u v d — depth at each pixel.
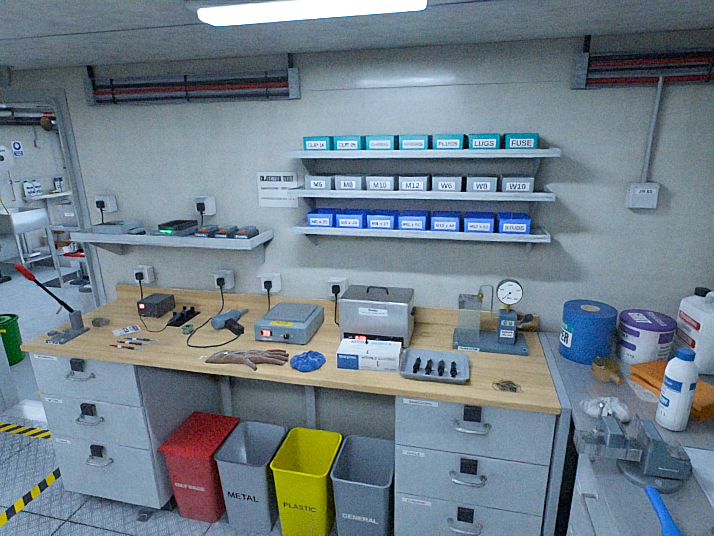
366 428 2.400
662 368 1.583
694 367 1.290
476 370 1.702
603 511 1.186
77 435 2.096
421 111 1.866
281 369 1.734
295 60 1.924
